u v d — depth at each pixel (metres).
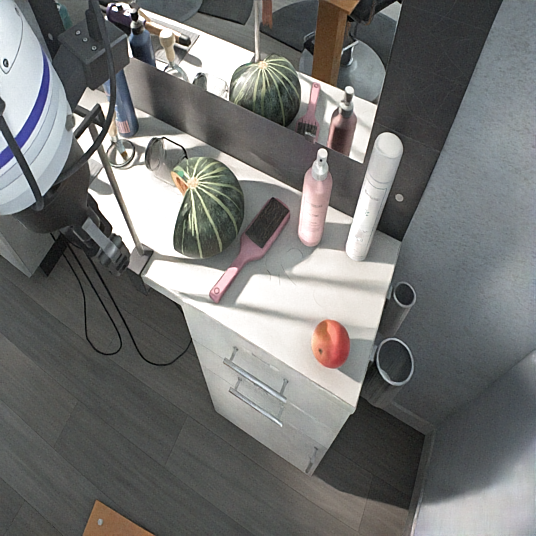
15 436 1.479
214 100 0.857
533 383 0.845
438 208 0.777
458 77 0.561
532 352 0.894
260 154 0.896
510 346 0.930
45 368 1.603
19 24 0.212
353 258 0.826
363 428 1.516
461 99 0.581
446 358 1.108
